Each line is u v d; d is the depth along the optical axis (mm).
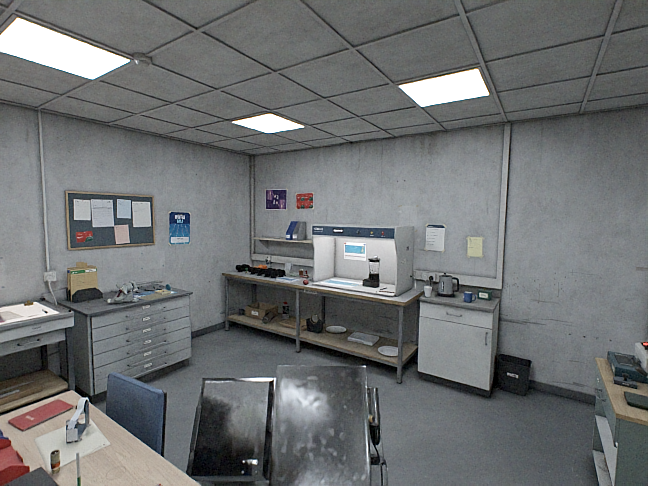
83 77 2339
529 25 1663
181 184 4362
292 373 1890
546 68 2139
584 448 2503
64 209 3315
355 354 3712
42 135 3140
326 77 2319
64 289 3351
